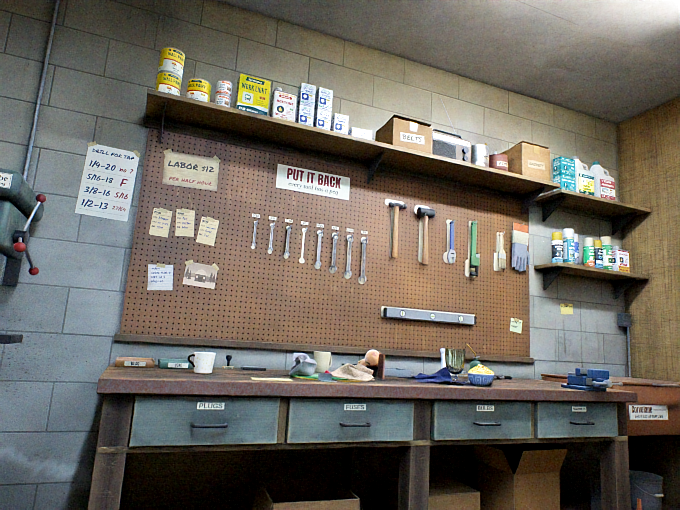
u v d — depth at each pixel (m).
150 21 2.449
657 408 2.664
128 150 2.319
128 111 2.345
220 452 2.244
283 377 1.962
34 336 2.065
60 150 2.207
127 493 2.078
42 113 2.201
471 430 2.024
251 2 2.598
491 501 2.423
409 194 2.871
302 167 2.634
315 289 2.561
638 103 3.379
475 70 3.102
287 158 2.608
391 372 2.418
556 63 2.974
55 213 2.162
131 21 2.413
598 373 2.277
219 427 1.610
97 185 2.244
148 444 1.559
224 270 2.394
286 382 1.744
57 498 2.014
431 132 2.706
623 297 3.453
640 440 3.218
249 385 1.683
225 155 2.480
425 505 1.920
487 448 2.410
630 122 3.585
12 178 1.650
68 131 2.231
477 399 2.037
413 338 2.742
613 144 3.648
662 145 3.333
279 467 2.336
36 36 2.237
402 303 2.748
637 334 3.330
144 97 2.383
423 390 1.939
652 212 3.339
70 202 2.192
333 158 2.732
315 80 2.760
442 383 2.165
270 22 2.704
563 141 3.450
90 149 2.255
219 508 2.208
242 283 2.419
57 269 2.134
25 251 1.817
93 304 2.168
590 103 3.419
